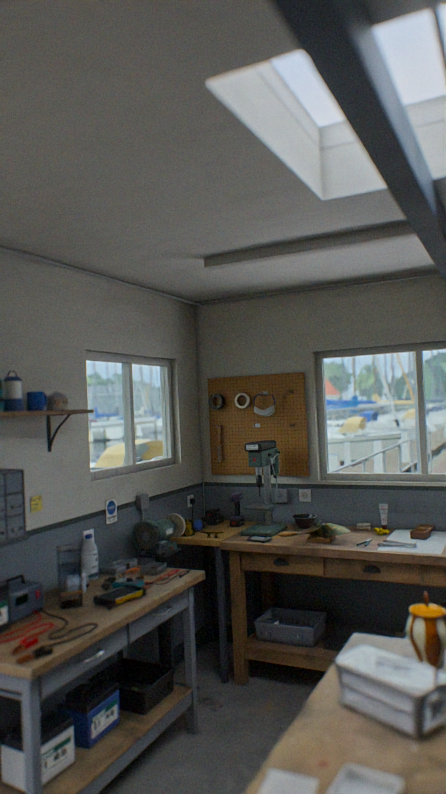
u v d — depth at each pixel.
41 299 3.059
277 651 3.622
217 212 2.476
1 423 2.784
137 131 1.730
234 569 3.731
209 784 2.747
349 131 2.335
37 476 2.975
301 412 4.142
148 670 3.235
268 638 3.753
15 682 2.193
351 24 1.094
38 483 2.979
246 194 2.281
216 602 4.467
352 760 1.554
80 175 2.030
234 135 1.782
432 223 2.290
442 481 3.804
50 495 3.050
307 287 4.144
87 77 1.441
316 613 3.910
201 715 3.369
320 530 3.602
